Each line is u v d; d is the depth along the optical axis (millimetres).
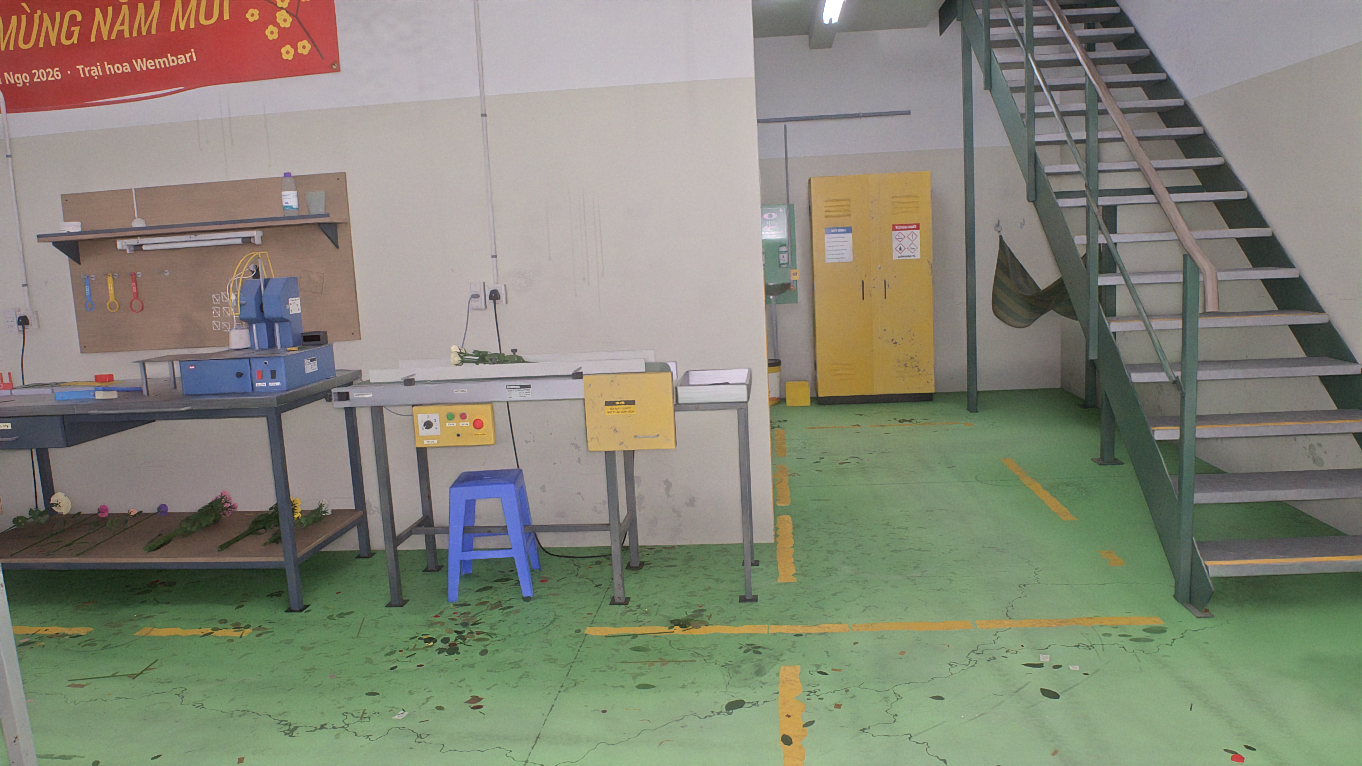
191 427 4326
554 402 4153
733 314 4027
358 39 3999
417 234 4099
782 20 7021
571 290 4074
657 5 3871
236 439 4314
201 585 3936
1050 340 7726
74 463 4409
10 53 4097
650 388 3350
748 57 3869
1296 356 4145
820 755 2401
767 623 3270
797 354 7929
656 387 3348
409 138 4041
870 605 3379
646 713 2673
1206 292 2911
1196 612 3114
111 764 2490
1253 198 4468
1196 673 2704
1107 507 4386
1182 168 4860
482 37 3952
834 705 2658
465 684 2910
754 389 4066
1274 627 2971
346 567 4097
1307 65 3932
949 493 4783
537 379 3472
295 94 4057
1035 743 2391
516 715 2696
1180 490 3159
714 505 4156
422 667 3046
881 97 7569
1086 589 3403
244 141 4108
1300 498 3236
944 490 4845
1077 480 4888
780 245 7796
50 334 4325
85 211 4196
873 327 7368
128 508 4416
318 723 2693
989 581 3543
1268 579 3376
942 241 7690
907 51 7499
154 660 3176
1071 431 6076
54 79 4105
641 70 3915
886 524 4326
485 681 2925
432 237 4095
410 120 4030
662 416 3361
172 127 4128
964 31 6556
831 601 3438
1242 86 4512
